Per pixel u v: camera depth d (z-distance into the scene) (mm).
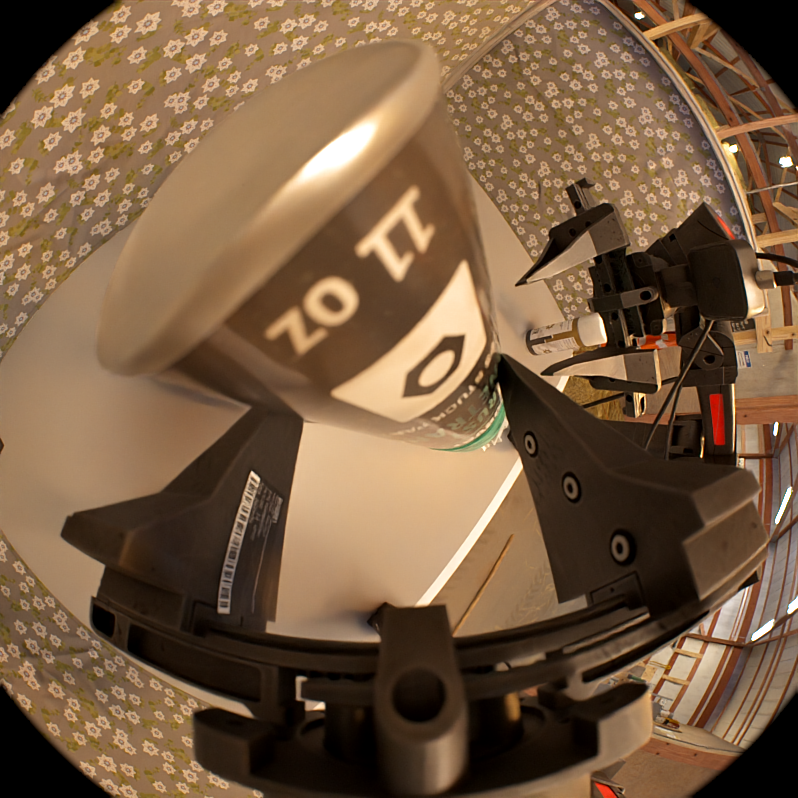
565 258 133
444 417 77
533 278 133
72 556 202
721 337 151
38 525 173
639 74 180
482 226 622
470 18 206
